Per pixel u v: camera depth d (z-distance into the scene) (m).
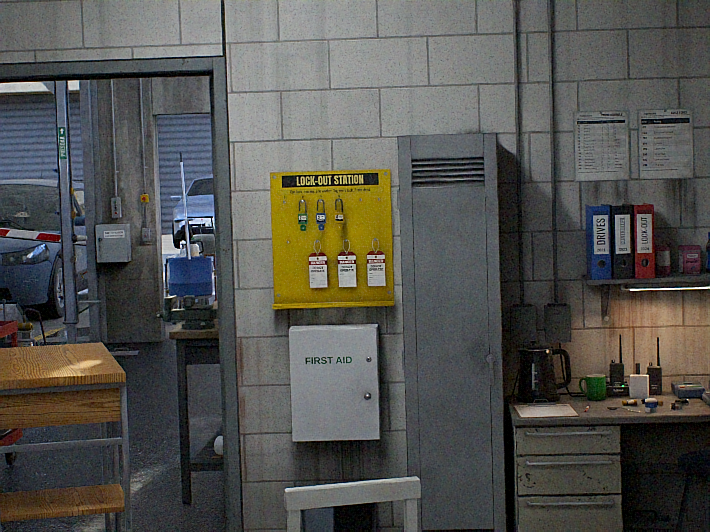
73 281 15.169
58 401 5.937
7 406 5.894
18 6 6.644
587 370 6.623
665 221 6.562
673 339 6.594
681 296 6.580
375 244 6.621
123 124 15.455
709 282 6.357
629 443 6.574
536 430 6.058
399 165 6.124
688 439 6.560
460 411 6.178
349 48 6.582
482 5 6.541
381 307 6.650
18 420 5.907
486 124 6.574
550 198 6.581
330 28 6.581
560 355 6.504
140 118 15.442
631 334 6.602
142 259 15.538
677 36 6.507
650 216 6.304
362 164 6.613
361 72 6.587
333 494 4.114
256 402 6.707
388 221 6.612
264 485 6.730
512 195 6.589
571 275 6.599
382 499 4.156
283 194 6.627
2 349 6.809
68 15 6.635
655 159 6.543
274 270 6.652
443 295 6.150
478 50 6.555
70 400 5.947
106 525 6.992
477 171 6.117
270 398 6.703
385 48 6.574
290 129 6.619
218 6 6.599
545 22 6.532
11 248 17.626
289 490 4.081
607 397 6.491
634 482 6.645
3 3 6.646
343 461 6.705
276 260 6.648
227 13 6.599
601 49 6.527
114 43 6.633
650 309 6.591
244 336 6.690
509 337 6.630
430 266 6.145
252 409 6.710
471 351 6.159
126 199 15.505
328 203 6.620
